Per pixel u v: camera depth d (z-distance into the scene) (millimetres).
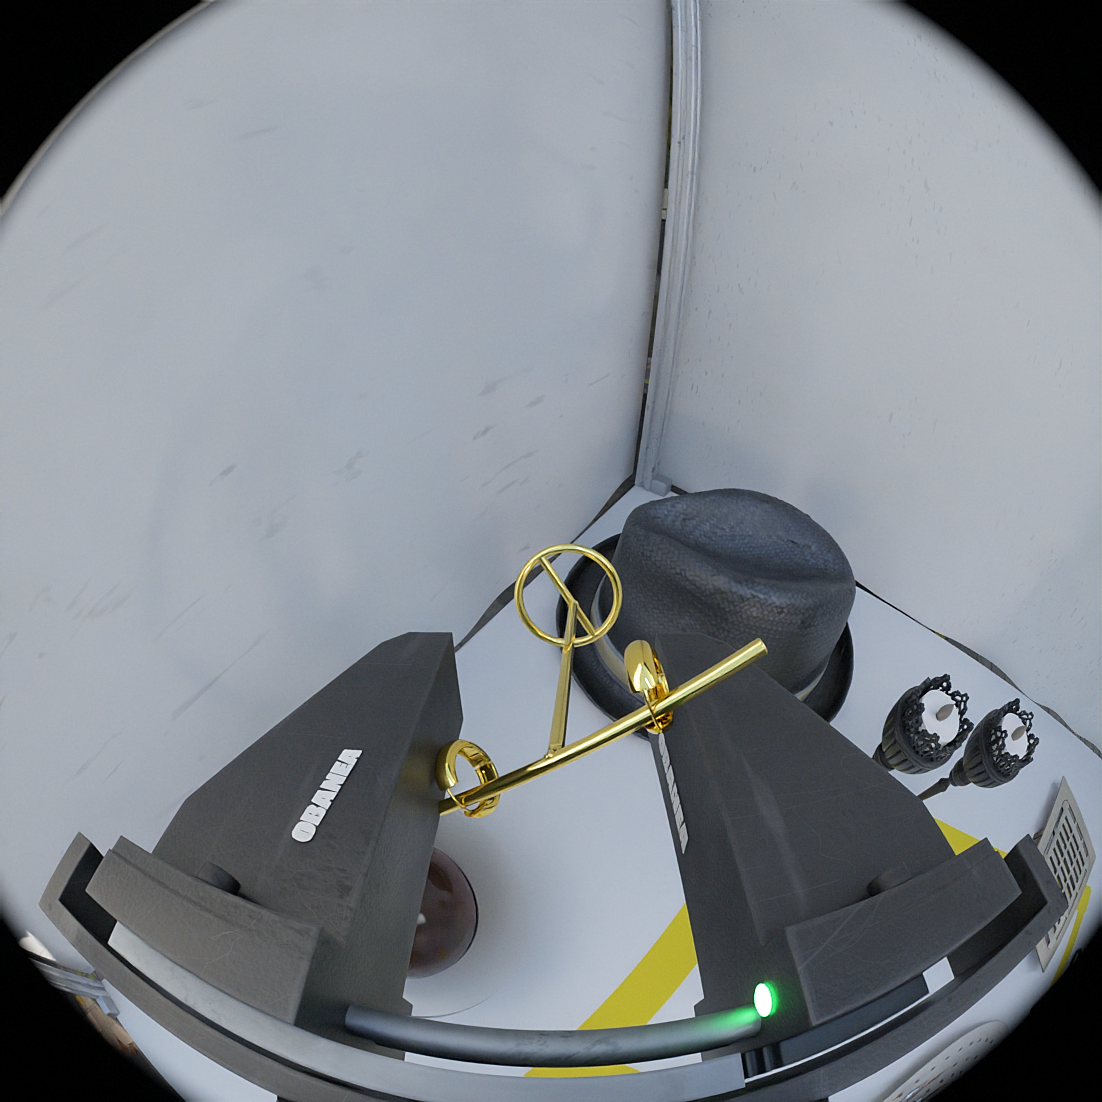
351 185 128
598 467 436
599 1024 165
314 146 103
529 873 247
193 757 185
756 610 259
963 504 291
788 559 306
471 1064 137
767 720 68
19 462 64
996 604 304
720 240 317
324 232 135
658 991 181
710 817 54
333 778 55
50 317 53
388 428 221
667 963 196
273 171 99
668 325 379
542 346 291
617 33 138
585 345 320
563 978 192
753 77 175
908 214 187
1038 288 129
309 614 235
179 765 178
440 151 145
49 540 86
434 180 154
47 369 62
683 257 326
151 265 82
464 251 196
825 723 65
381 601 285
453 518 299
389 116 114
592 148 208
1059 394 160
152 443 117
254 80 57
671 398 460
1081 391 137
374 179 133
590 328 314
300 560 216
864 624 384
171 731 167
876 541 386
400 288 180
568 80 158
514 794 287
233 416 149
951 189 140
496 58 120
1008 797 219
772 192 254
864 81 113
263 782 52
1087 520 181
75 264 51
